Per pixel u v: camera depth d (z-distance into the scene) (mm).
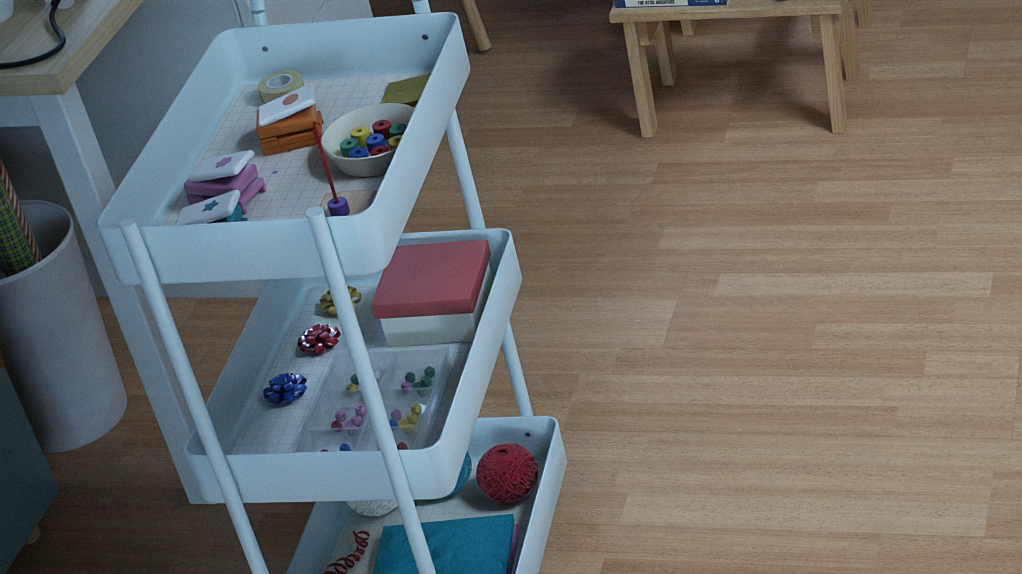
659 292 3092
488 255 2434
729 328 2985
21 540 2732
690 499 2683
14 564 2809
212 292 3285
